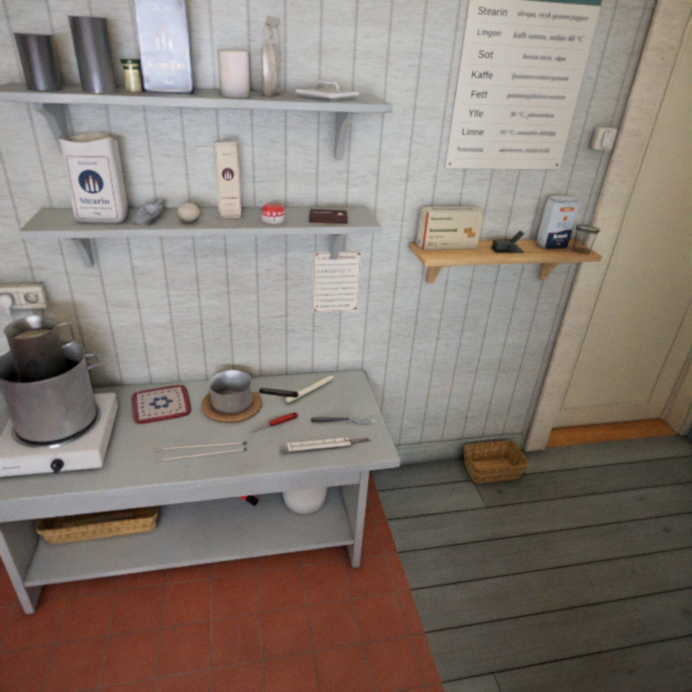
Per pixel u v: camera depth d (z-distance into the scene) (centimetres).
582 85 163.4
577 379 242.2
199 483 149.5
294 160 158.1
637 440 253.2
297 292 180.5
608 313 225.8
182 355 184.2
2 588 171.8
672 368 250.7
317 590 177.1
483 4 146.3
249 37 139.8
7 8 127.1
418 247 174.5
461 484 222.3
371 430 171.5
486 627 169.2
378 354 200.2
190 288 172.2
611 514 212.5
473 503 213.7
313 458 159.0
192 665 154.5
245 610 169.8
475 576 184.9
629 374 247.1
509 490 220.9
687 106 184.9
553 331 211.2
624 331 232.8
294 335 188.9
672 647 166.8
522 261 171.7
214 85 143.9
